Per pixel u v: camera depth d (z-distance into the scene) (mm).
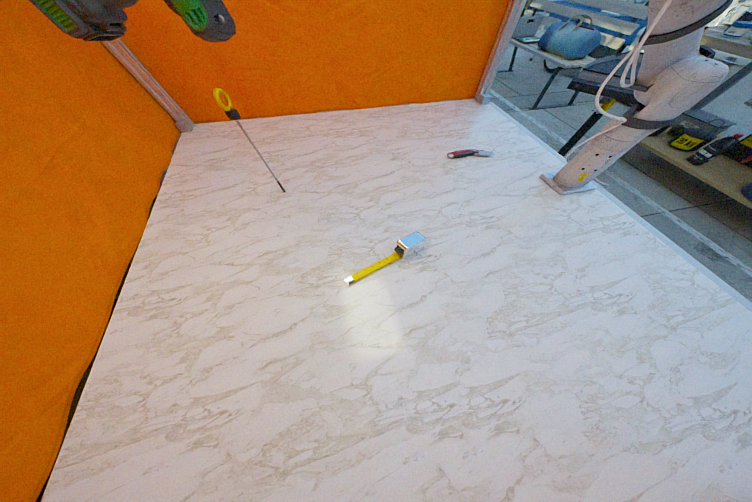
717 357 420
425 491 321
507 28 785
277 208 639
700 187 1697
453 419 367
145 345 431
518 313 467
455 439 353
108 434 356
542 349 428
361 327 451
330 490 321
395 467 335
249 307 474
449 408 376
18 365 334
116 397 384
